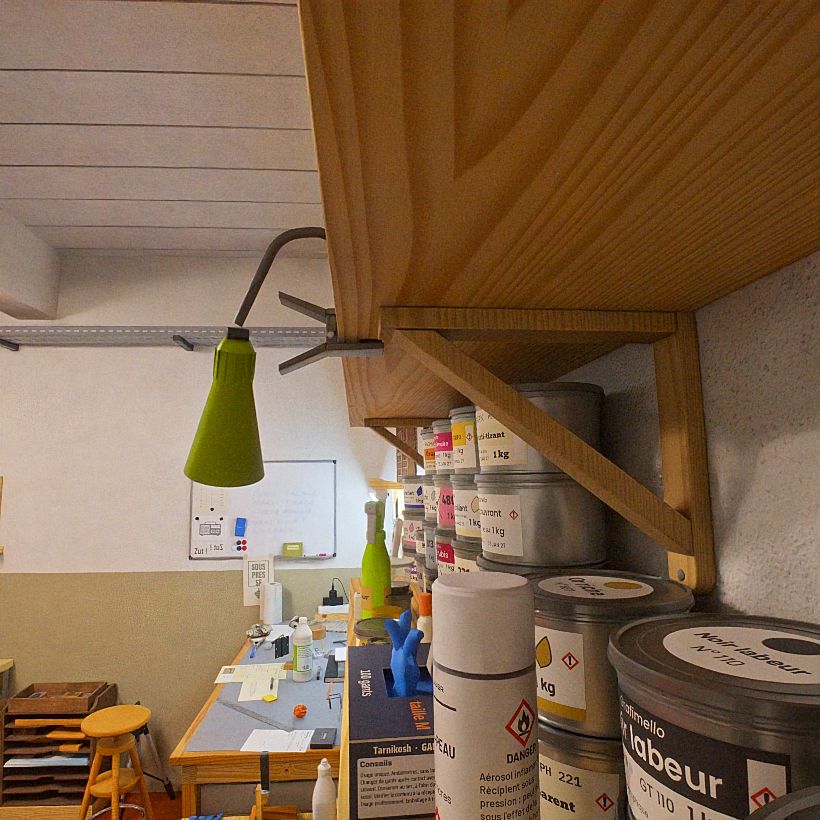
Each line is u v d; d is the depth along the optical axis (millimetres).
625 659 248
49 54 1772
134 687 3096
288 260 3507
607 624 349
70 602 3123
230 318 3424
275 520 3280
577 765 346
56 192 2640
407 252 315
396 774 401
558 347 559
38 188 2596
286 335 3200
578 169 229
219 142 2289
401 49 162
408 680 492
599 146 213
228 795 1687
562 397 516
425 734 409
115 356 3329
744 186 242
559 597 381
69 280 3363
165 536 3221
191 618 3174
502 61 168
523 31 156
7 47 1730
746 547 378
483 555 561
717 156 219
